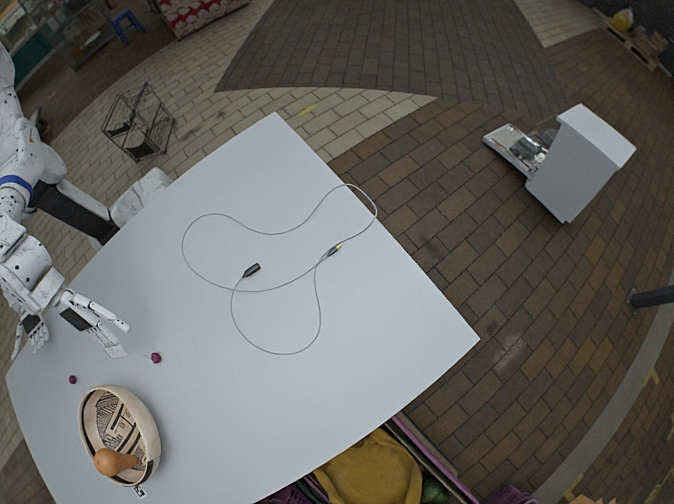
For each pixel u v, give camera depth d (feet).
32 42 7.168
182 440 1.490
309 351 1.704
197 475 1.412
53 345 1.631
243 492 1.394
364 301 1.795
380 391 1.628
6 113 0.763
